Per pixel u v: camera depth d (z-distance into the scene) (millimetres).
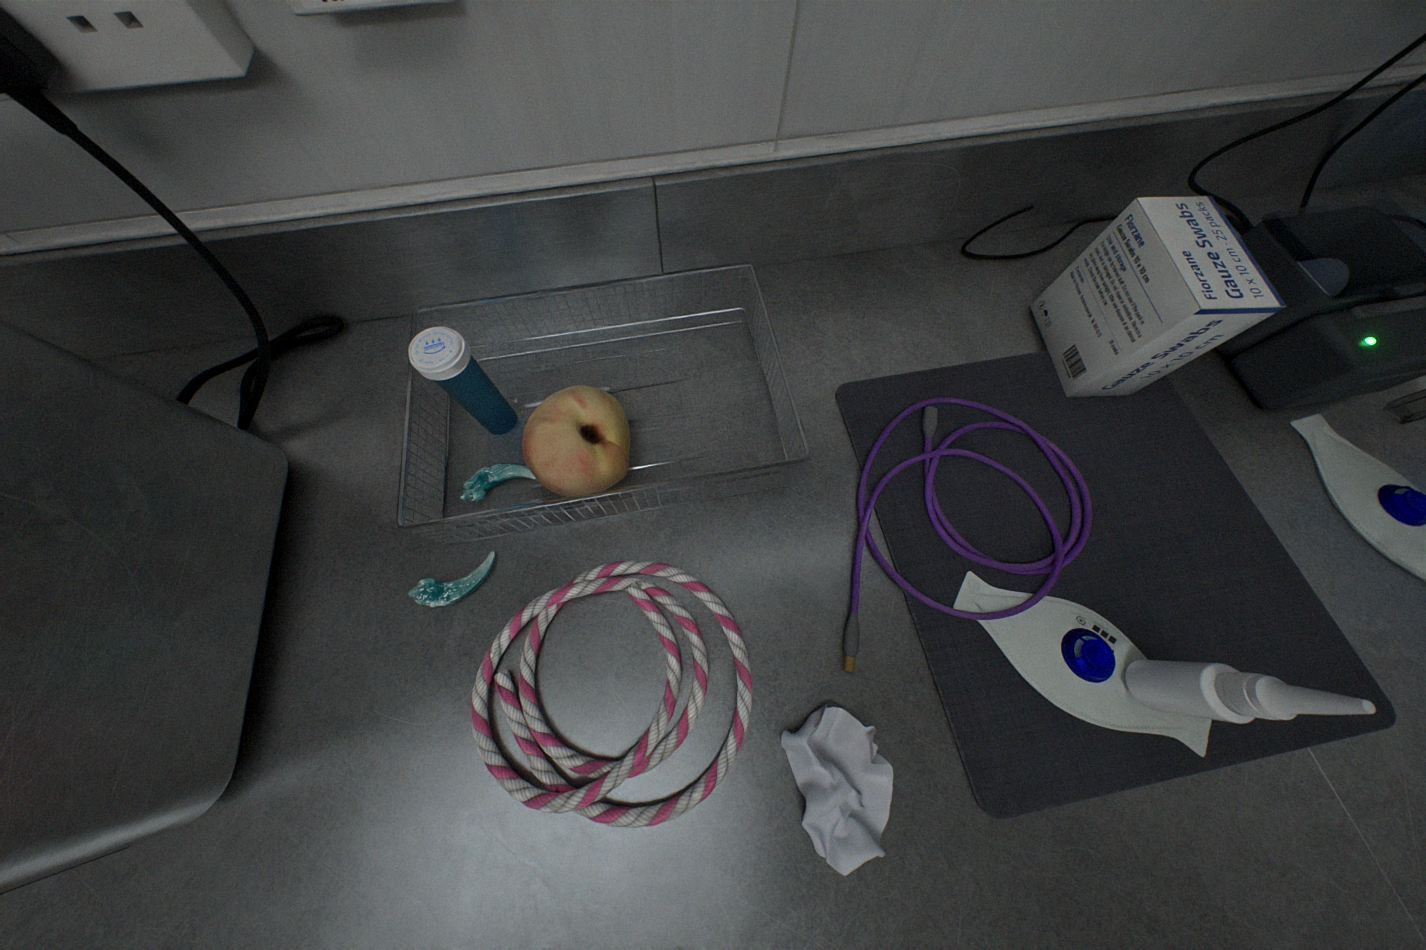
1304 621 318
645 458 369
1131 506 350
